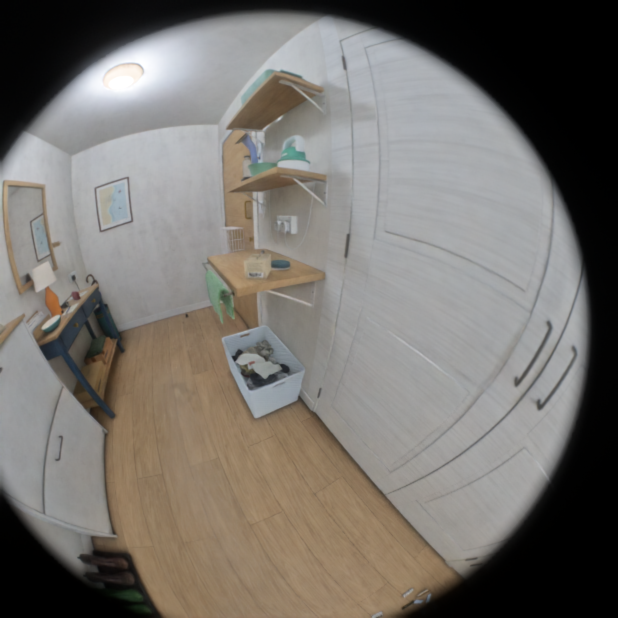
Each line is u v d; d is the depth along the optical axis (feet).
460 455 1.067
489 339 0.862
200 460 3.005
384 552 1.244
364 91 0.780
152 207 5.142
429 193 0.984
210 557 1.409
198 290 7.689
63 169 2.053
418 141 0.782
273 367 3.979
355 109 1.031
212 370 5.093
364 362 2.337
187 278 7.202
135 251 5.624
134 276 6.045
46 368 1.718
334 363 2.943
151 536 1.479
